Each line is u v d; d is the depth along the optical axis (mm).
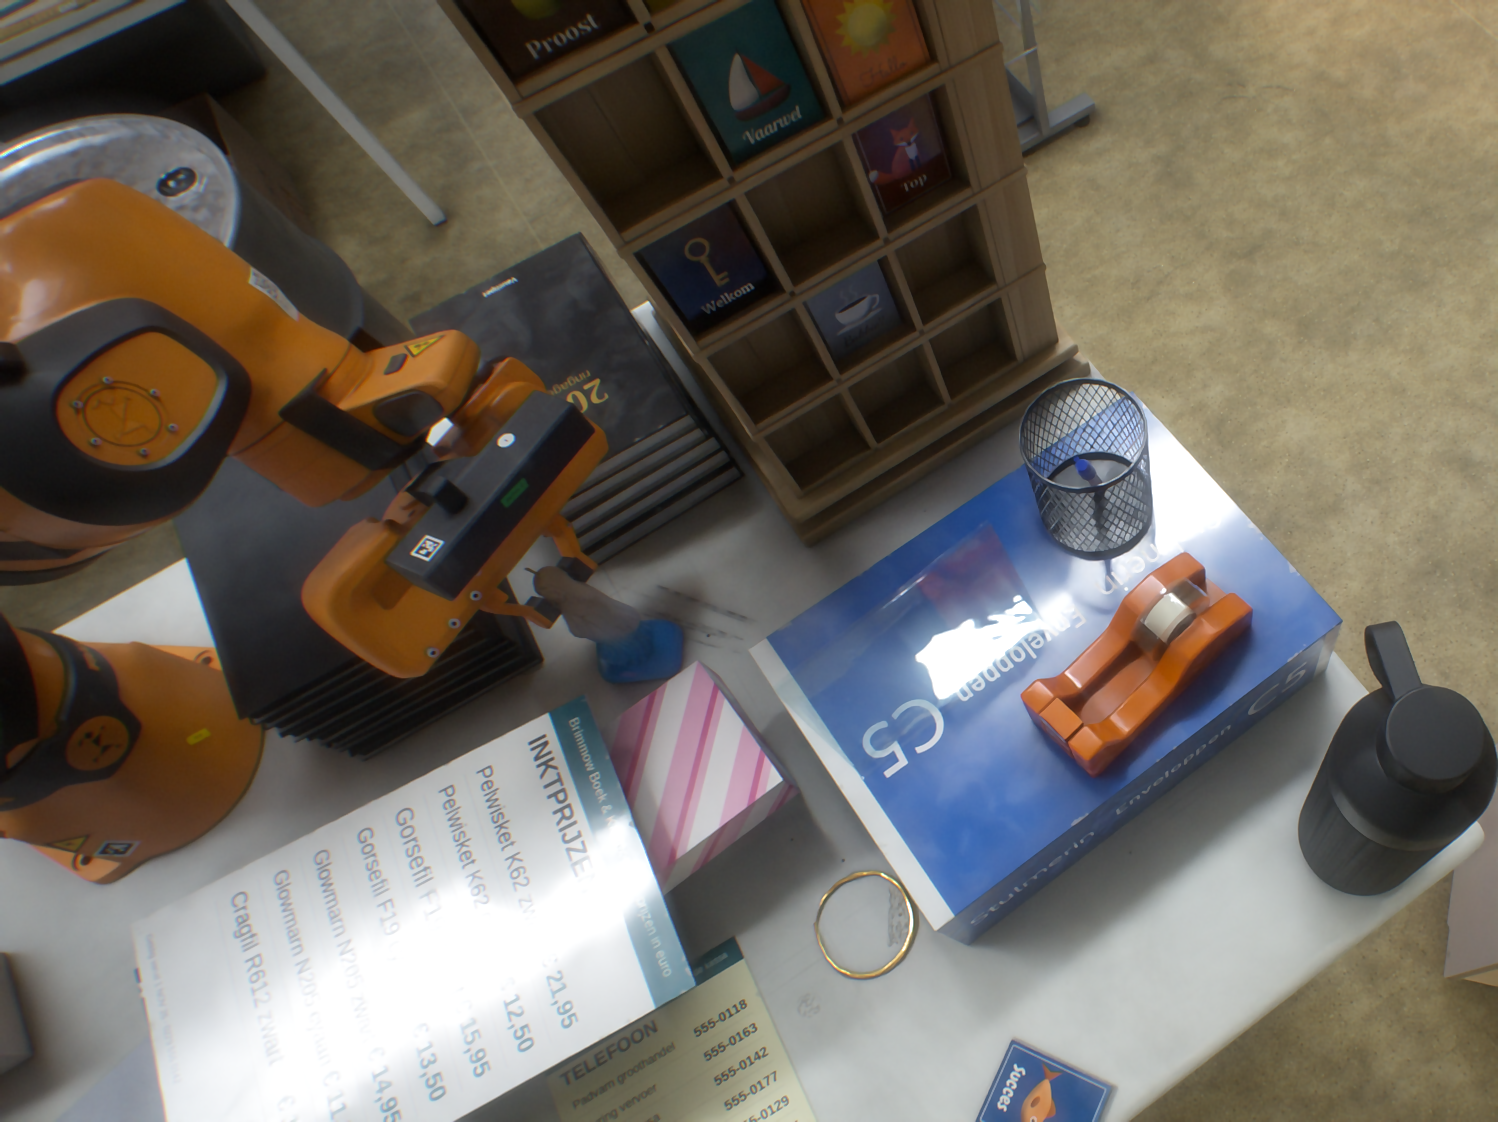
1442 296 2178
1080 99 2352
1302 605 729
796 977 751
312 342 591
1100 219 2291
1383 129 2347
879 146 655
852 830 788
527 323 841
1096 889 764
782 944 760
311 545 764
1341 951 746
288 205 2319
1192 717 703
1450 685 1876
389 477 782
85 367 491
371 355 633
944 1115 714
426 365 607
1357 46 2440
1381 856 606
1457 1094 1637
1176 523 756
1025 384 886
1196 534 752
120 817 762
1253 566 741
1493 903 1437
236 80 2531
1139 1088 715
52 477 484
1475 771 548
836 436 864
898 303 773
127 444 502
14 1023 757
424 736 830
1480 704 1861
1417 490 2019
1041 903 762
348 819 686
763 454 861
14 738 676
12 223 498
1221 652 713
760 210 657
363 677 754
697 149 601
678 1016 744
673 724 724
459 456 671
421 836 680
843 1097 721
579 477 723
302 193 2421
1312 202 2282
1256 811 779
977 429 889
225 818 813
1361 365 2126
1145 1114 1647
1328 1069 1658
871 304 752
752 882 777
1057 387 689
